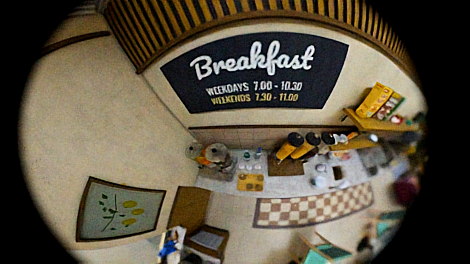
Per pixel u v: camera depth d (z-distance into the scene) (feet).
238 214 3.601
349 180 1.075
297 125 1.861
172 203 1.967
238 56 0.885
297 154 1.850
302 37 0.369
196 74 1.235
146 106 1.582
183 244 1.222
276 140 2.671
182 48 0.840
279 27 0.391
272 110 1.730
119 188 0.770
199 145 2.549
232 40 0.679
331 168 1.812
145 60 0.895
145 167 1.510
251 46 0.714
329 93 0.842
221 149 2.247
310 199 2.775
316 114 1.410
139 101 1.382
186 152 2.481
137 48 0.628
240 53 0.839
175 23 0.414
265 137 2.638
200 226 2.919
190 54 0.902
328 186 1.475
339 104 0.923
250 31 0.550
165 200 1.769
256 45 0.686
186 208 2.454
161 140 2.078
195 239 1.606
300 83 0.967
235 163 3.367
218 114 2.189
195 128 2.858
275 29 0.435
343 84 0.585
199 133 3.167
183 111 2.285
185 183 2.811
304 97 1.149
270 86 1.206
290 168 2.532
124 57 0.673
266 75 1.057
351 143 1.046
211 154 2.206
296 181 2.173
